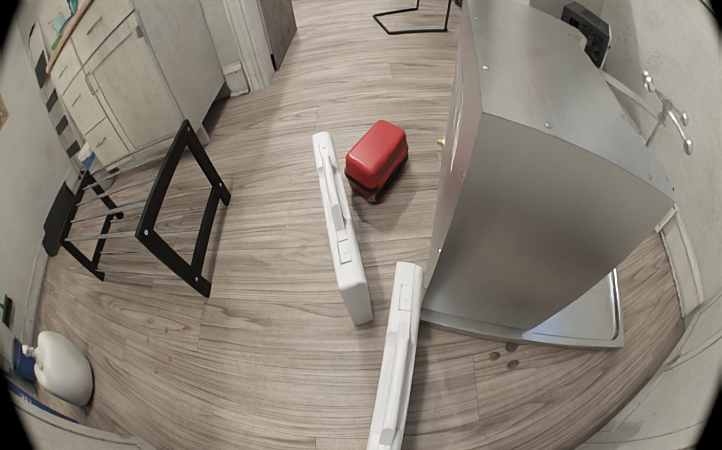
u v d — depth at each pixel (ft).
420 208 2.459
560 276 0.984
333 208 1.421
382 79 3.697
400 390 0.922
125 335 1.856
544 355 1.590
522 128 0.581
